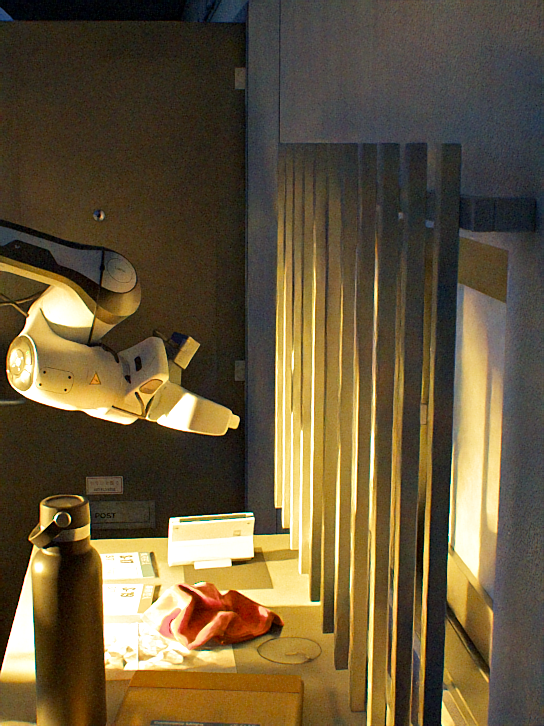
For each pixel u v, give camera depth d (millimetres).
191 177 3122
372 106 1411
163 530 3291
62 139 3075
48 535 1187
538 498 833
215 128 3102
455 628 1273
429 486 895
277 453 1954
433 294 875
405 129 1237
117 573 1738
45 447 3220
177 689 1318
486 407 1209
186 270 3165
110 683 1386
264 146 2662
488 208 825
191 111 3090
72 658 1203
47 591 1192
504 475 912
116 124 3080
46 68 3039
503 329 1147
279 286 1904
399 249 1382
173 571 1754
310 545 1554
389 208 1060
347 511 1327
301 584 1705
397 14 1265
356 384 1199
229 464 3272
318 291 1489
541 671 829
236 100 3095
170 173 3115
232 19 3535
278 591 1678
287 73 2225
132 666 1432
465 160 1009
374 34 1392
